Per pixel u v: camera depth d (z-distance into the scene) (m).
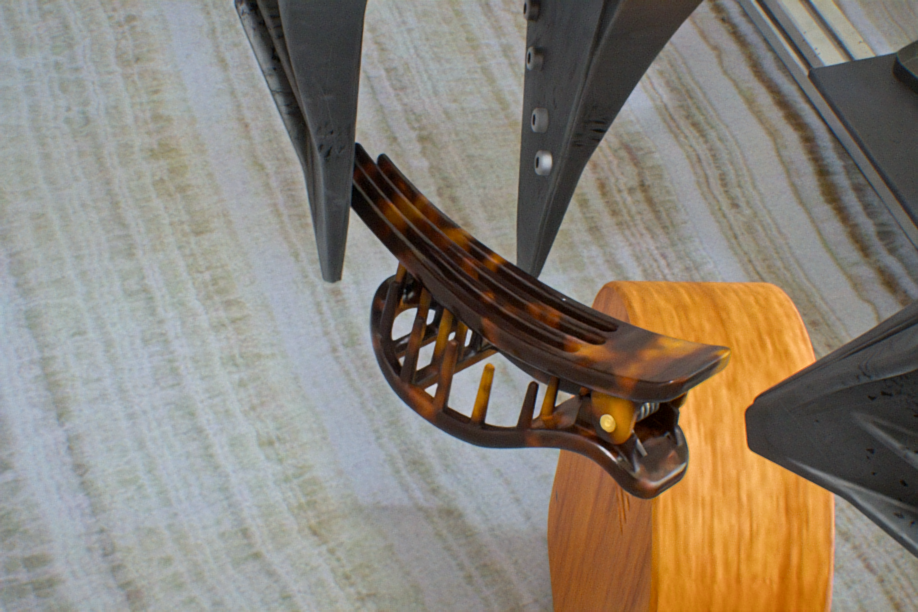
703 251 0.859
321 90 0.402
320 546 0.734
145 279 0.822
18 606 0.704
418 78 0.924
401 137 0.895
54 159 0.868
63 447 0.756
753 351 0.555
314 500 0.749
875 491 0.385
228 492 0.748
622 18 0.395
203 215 0.850
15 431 0.760
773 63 0.954
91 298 0.812
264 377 0.789
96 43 0.926
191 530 0.734
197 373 0.788
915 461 0.361
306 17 0.382
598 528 0.618
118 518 0.735
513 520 0.750
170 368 0.789
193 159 0.875
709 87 0.937
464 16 0.960
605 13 0.400
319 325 0.811
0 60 0.912
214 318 0.809
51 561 0.719
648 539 0.533
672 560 0.527
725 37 0.965
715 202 0.881
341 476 0.758
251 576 0.722
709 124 0.918
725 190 0.887
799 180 0.896
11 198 0.849
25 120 0.885
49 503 0.737
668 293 0.582
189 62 0.920
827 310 0.840
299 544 0.734
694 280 0.846
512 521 0.749
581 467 0.655
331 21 0.385
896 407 0.366
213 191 0.861
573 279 0.841
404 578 0.727
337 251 0.438
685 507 0.528
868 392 0.369
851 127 0.872
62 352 0.790
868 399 0.370
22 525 0.729
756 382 0.546
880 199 0.892
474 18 0.959
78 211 0.846
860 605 0.733
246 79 0.915
